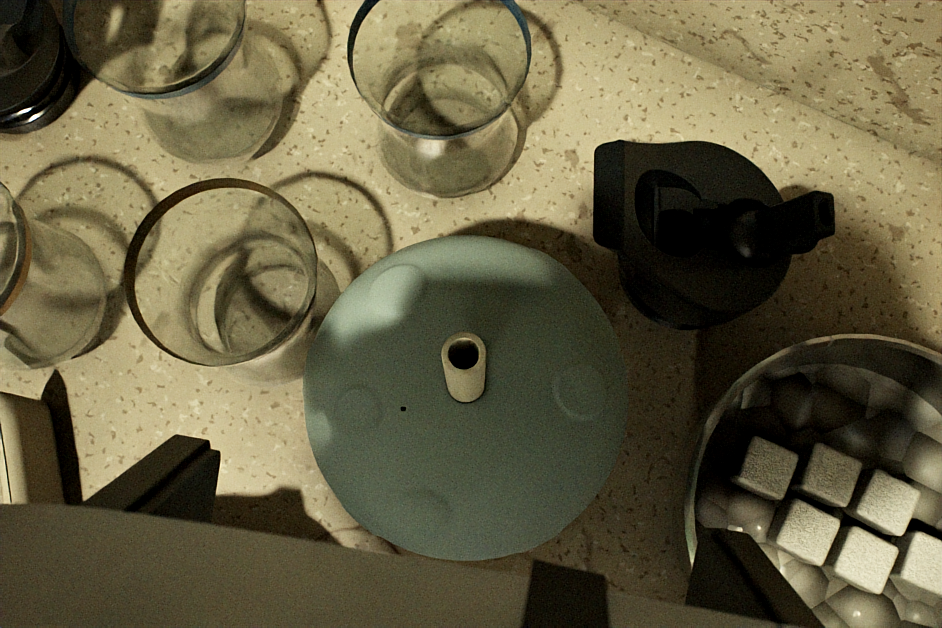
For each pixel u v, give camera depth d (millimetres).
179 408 327
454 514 236
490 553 244
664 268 271
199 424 326
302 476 323
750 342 332
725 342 332
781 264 294
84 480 322
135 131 346
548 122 348
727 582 130
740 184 294
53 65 324
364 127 347
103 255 337
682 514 273
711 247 300
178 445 139
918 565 282
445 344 191
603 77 351
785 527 284
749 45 329
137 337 332
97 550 72
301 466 323
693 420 327
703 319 293
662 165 276
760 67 339
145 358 330
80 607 63
